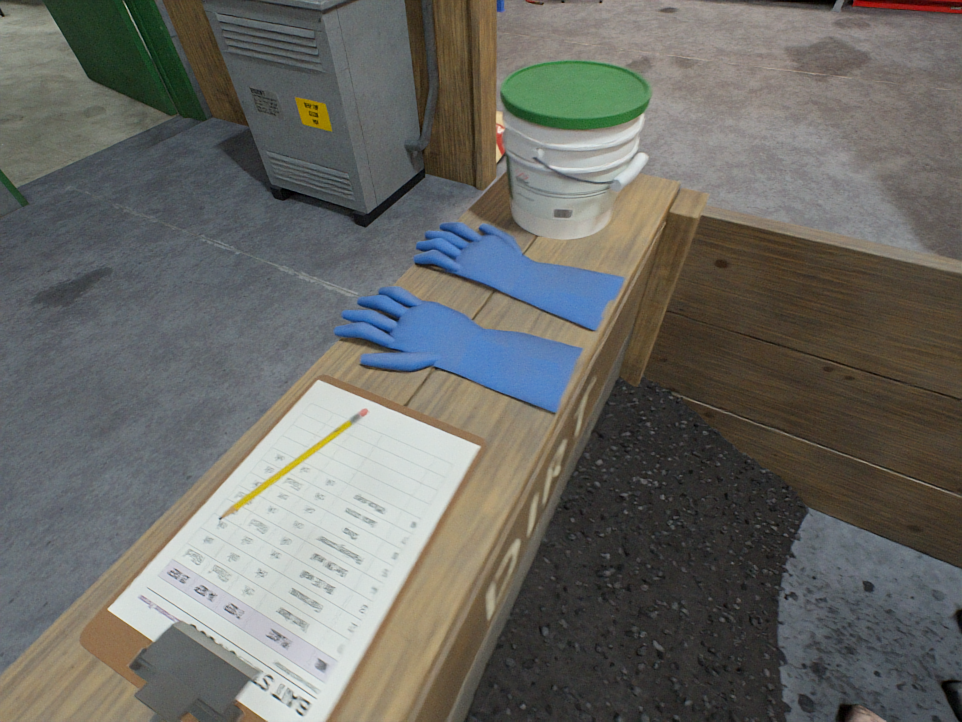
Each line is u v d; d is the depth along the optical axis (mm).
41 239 2119
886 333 864
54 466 1389
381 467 502
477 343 599
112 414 1502
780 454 1178
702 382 1141
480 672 734
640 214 803
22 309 1826
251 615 414
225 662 383
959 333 809
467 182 2351
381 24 1795
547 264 704
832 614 1099
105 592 434
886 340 872
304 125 1924
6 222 2209
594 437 1027
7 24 4149
